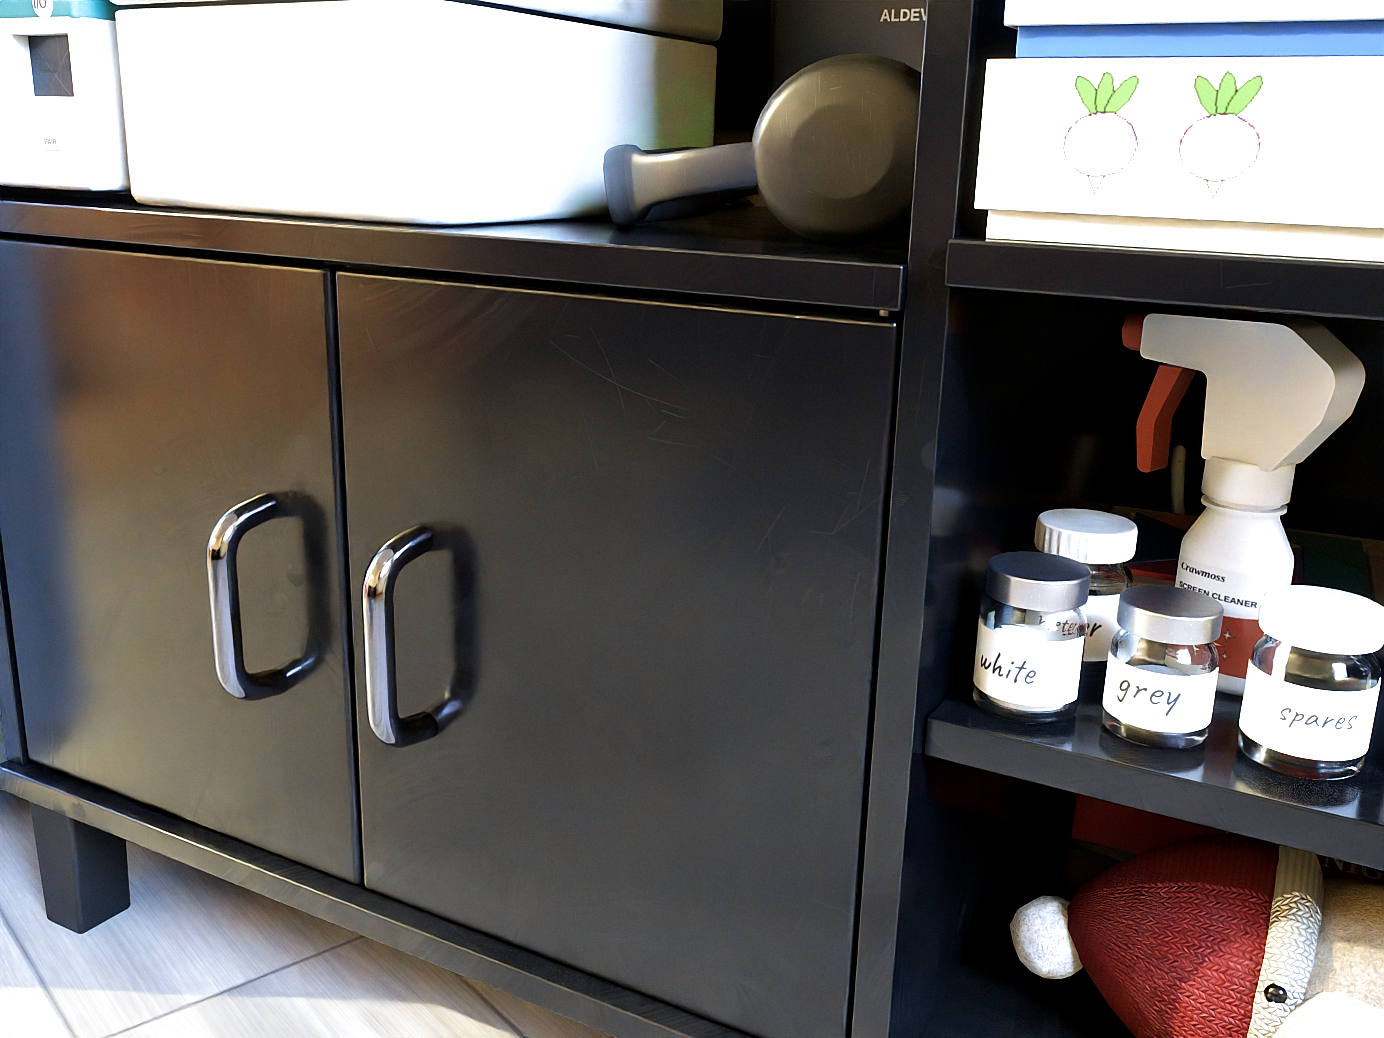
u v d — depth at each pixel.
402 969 0.778
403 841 0.634
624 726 0.551
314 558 0.619
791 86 0.503
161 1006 0.738
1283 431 0.485
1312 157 0.374
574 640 0.553
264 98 0.586
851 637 0.488
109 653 0.715
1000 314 0.497
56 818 0.783
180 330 0.628
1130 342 0.534
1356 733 0.445
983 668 0.493
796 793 0.516
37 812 0.792
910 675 0.478
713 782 0.535
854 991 0.531
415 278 0.551
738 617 0.511
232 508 0.609
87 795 0.749
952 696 0.512
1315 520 0.760
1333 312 0.376
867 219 0.505
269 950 0.792
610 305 0.506
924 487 0.458
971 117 0.429
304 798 0.663
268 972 0.771
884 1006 0.517
